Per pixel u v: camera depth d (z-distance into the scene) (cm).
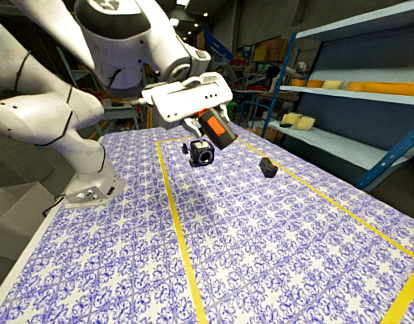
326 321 24.9
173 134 109.6
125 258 33.8
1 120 24.0
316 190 57.0
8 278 29.1
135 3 19.4
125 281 29.8
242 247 37.0
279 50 332.1
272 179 63.0
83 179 43.4
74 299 26.8
